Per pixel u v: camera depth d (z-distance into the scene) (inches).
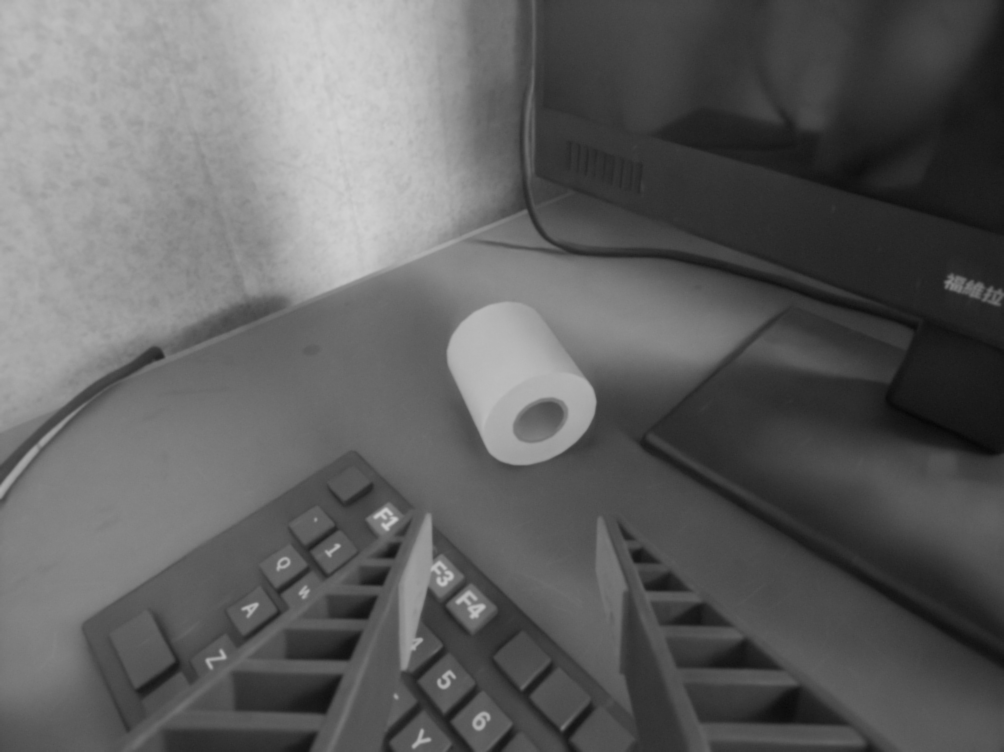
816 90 9.90
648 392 14.68
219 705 3.40
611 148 13.22
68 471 13.22
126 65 14.64
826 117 9.99
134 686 9.14
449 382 15.12
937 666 9.73
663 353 15.78
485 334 12.76
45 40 13.51
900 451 12.48
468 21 19.85
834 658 9.86
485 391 12.01
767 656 3.65
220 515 12.26
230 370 15.66
